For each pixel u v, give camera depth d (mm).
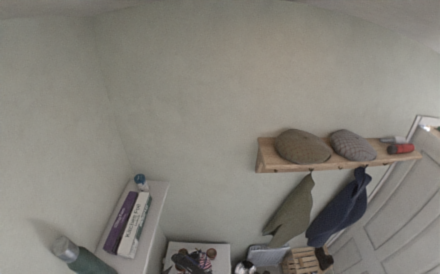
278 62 613
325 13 493
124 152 849
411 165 775
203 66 628
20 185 270
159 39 567
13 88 248
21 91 273
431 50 480
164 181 888
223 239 1395
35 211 304
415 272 539
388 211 926
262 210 1131
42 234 309
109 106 706
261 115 739
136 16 513
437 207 529
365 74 608
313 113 727
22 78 270
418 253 572
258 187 994
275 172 845
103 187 651
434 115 685
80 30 452
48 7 244
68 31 398
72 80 463
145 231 634
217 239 1397
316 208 1146
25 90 286
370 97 665
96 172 612
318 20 512
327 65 605
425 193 636
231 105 716
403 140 690
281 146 649
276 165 632
